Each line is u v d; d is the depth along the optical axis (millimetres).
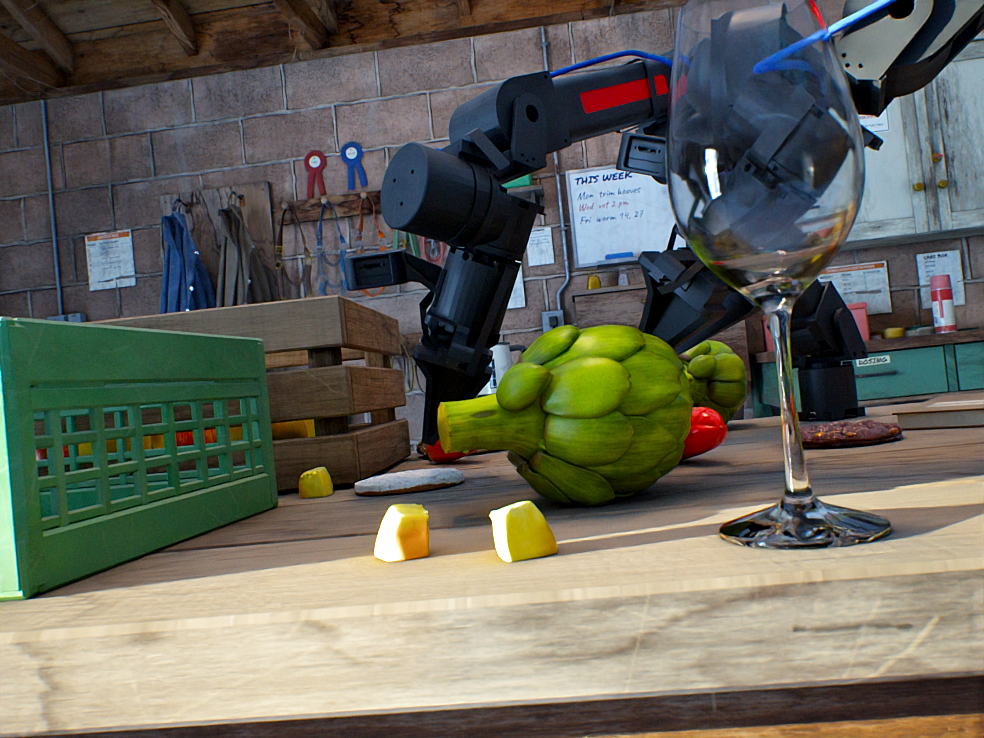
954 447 569
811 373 914
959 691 346
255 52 3554
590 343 465
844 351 891
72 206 3513
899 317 3159
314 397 710
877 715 349
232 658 302
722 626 284
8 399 376
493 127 605
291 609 306
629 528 396
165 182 3473
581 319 3023
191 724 306
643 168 540
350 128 3394
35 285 3524
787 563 298
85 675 308
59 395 407
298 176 3413
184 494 507
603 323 3014
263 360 625
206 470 535
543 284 3296
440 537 425
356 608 300
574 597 290
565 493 467
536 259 3298
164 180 3474
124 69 3614
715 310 499
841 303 905
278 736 376
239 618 304
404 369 3352
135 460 466
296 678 300
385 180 597
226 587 356
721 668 284
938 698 347
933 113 2896
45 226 3525
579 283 3287
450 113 3352
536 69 3318
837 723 351
